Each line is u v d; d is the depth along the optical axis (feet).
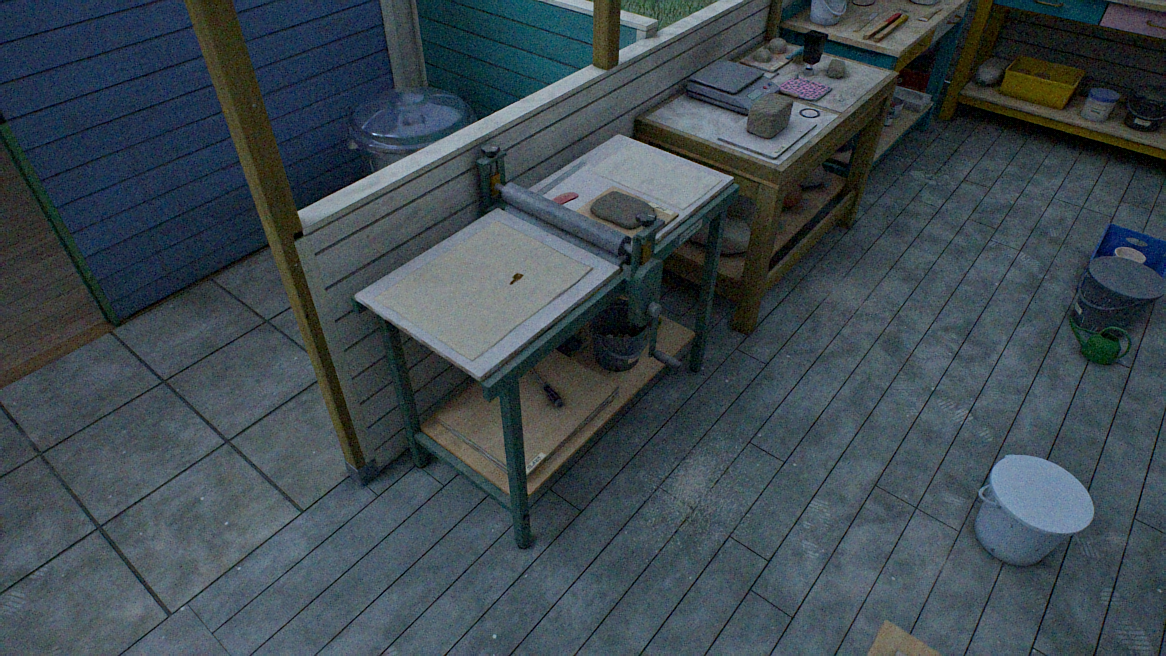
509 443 6.504
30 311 10.564
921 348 9.940
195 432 8.876
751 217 10.484
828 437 8.789
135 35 8.910
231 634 7.003
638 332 8.809
